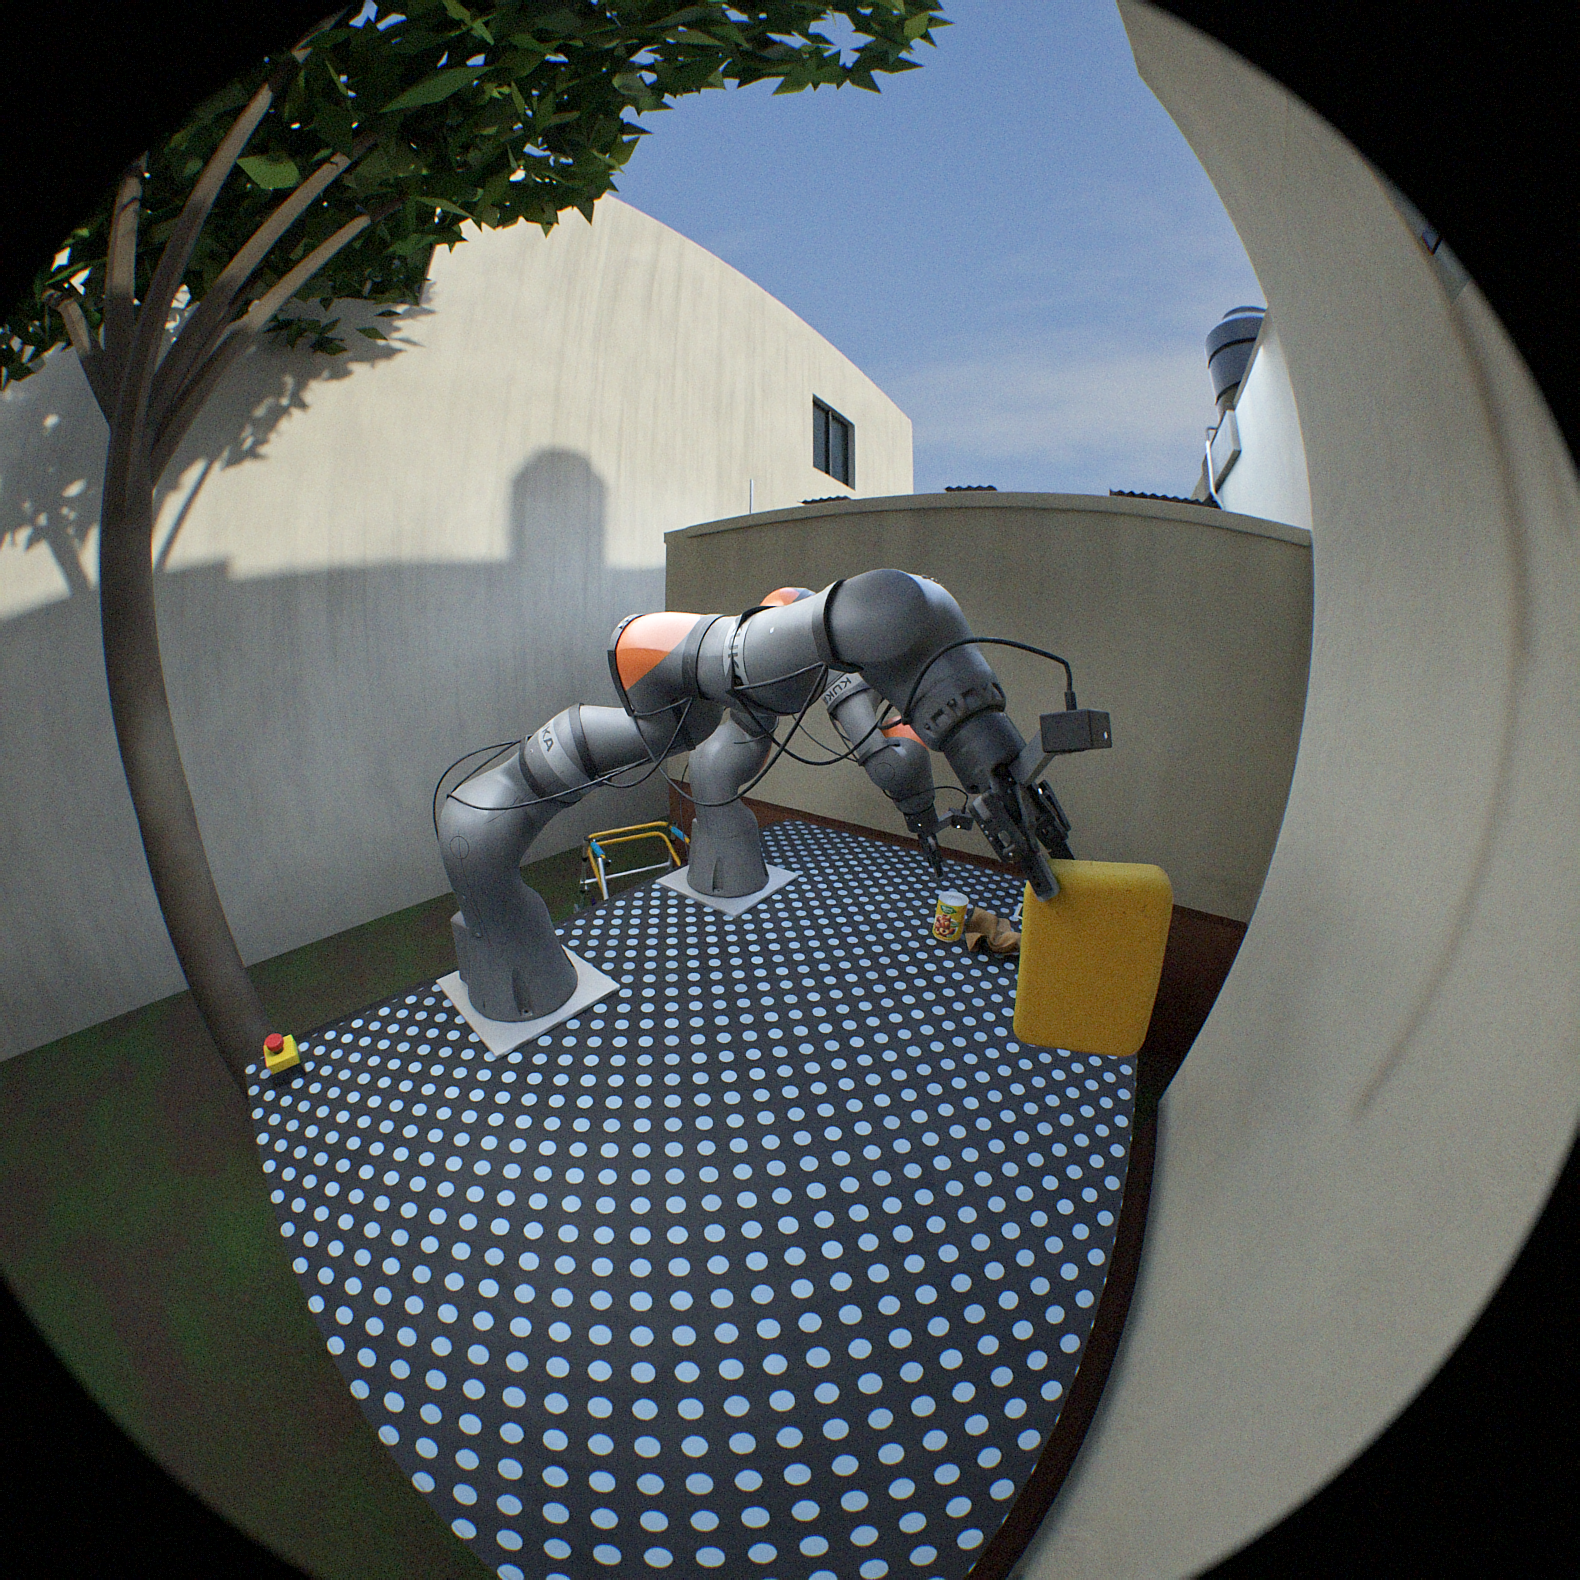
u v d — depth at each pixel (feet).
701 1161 1.974
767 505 16.081
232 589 5.129
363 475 6.474
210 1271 1.397
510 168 2.272
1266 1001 1.470
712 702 2.473
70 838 2.965
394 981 6.979
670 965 3.503
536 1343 1.010
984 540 5.601
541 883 10.878
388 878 8.897
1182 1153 1.672
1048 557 5.156
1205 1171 1.329
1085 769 5.547
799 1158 1.997
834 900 4.464
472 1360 0.860
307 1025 5.476
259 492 4.921
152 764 2.119
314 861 7.488
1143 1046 5.502
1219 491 6.092
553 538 10.364
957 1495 0.409
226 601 5.096
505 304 7.007
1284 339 0.808
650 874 11.550
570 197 3.545
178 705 4.741
